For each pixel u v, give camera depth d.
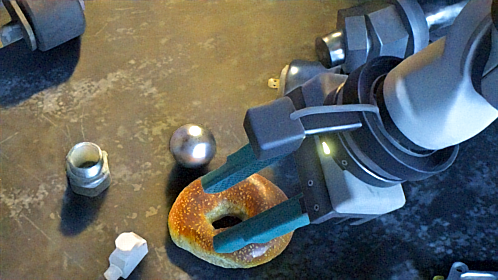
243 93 0.814
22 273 0.743
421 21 0.493
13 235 0.771
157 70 0.858
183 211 0.720
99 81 0.866
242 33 0.863
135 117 0.826
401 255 0.674
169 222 0.725
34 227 0.771
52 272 0.737
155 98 0.835
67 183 0.794
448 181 0.705
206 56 0.855
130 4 0.928
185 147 0.744
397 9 0.500
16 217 0.783
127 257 0.704
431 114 0.403
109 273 0.707
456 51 0.382
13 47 0.927
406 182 0.714
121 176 0.785
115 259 0.708
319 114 0.423
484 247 0.663
